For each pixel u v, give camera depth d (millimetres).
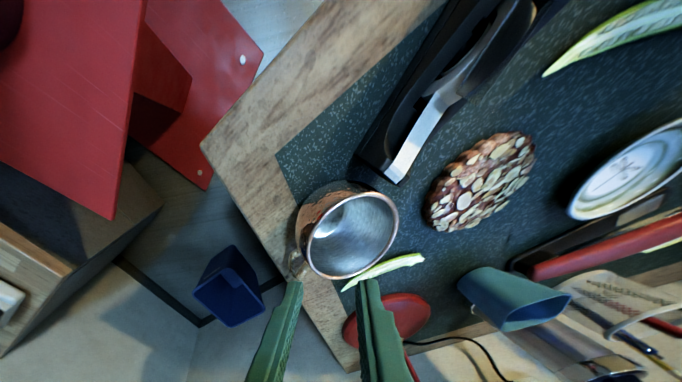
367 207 227
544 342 271
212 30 564
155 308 1139
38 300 389
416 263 315
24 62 182
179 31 566
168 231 993
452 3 146
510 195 246
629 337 282
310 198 208
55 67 184
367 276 320
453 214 246
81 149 226
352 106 192
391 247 295
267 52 600
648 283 341
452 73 147
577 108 192
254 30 572
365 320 97
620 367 221
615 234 249
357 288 124
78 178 246
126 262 1095
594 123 199
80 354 731
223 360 997
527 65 173
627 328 312
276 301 1030
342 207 255
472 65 137
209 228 981
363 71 176
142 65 379
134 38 172
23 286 364
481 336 452
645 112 194
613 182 228
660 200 241
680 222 217
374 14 156
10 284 361
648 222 235
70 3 160
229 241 1028
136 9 162
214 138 209
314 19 158
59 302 612
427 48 155
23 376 586
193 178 820
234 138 209
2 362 563
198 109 677
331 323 419
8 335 469
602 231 270
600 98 187
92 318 822
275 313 118
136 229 709
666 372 298
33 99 199
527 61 172
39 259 332
